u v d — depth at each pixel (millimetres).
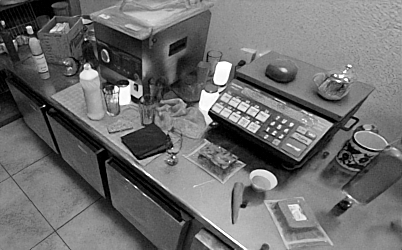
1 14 2189
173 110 1203
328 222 822
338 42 1043
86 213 1706
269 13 1166
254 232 812
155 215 1029
